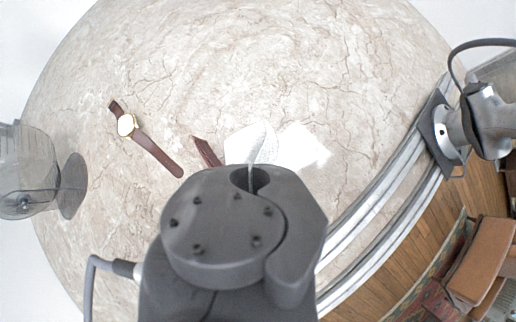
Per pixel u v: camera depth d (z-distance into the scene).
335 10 0.288
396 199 0.263
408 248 1.014
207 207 0.065
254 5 0.283
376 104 0.274
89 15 0.281
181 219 0.056
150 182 0.255
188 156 0.259
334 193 0.261
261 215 0.061
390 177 0.235
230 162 0.229
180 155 0.259
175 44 0.273
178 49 0.272
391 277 0.995
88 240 0.240
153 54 0.270
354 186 0.263
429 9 0.269
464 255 0.805
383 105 0.274
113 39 0.273
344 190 0.262
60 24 0.219
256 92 0.269
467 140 0.177
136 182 0.254
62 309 0.155
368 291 0.984
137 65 0.268
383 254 0.230
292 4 0.286
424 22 0.303
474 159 1.089
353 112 0.271
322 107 0.270
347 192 0.262
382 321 0.957
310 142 0.266
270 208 0.063
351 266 0.245
